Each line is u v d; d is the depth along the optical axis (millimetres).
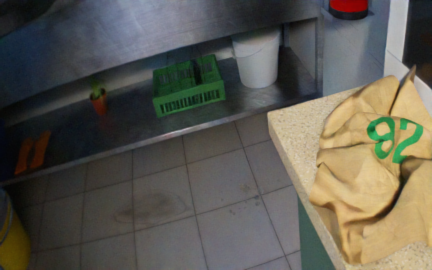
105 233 1287
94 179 1539
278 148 492
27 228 1174
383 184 355
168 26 1319
